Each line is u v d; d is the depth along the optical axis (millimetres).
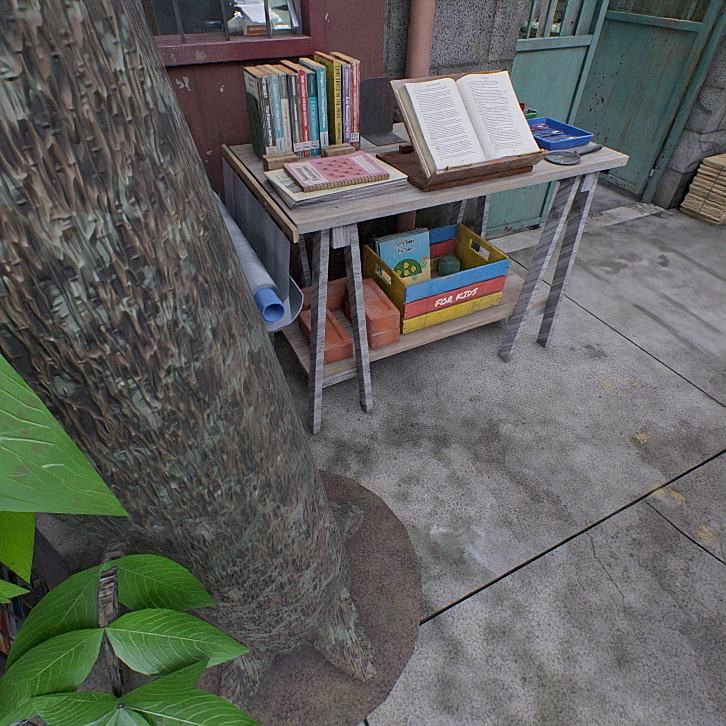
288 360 1721
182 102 1322
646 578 1141
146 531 414
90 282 242
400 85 1090
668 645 1032
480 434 1471
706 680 984
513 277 1792
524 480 1347
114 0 217
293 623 828
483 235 1899
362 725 921
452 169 1041
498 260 1570
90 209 226
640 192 2788
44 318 233
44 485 196
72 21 196
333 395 1591
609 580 1137
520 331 1637
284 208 1019
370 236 1899
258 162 1229
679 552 1191
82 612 388
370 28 1424
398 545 1195
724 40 2255
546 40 1845
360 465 1379
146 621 391
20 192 199
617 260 2294
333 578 875
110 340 266
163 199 266
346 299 1548
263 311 974
